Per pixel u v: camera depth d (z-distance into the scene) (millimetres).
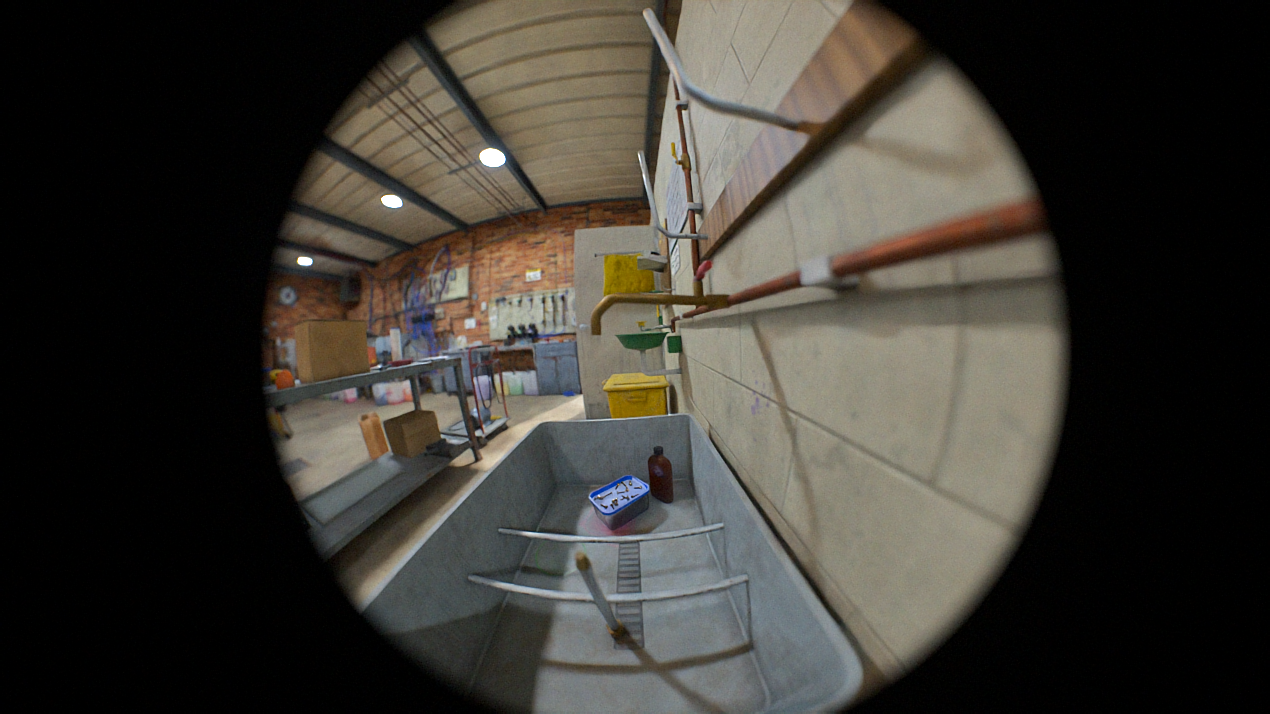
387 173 1170
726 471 430
